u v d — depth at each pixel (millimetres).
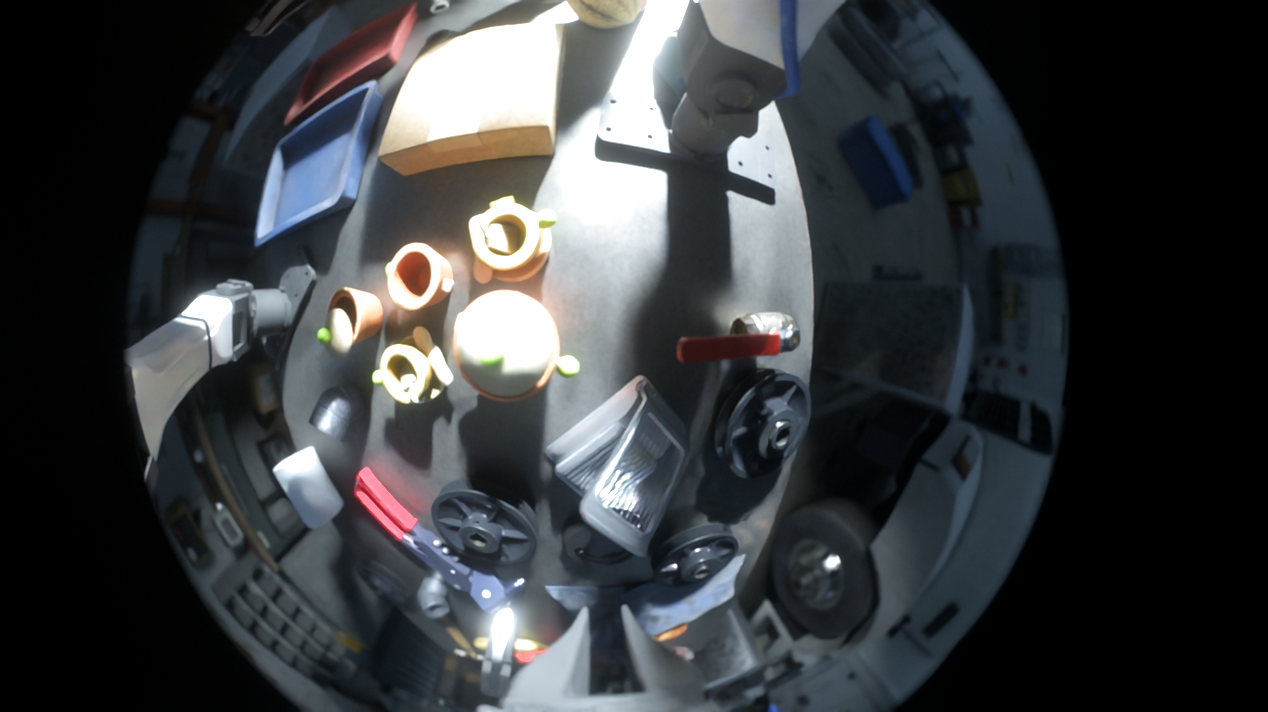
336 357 173
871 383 764
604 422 234
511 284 228
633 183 222
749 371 255
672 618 286
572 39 186
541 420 247
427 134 155
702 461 267
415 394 198
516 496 235
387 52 132
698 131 173
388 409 236
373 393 232
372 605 896
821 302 1162
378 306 211
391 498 241
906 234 1155
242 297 105
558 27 142
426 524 260
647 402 205
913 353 552
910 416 629
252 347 741
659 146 207
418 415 239
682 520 279
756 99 103
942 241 1216
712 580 310
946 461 339
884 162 772
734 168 214
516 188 215
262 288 708
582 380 244
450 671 1141
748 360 253
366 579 242
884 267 1062
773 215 233
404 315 224
